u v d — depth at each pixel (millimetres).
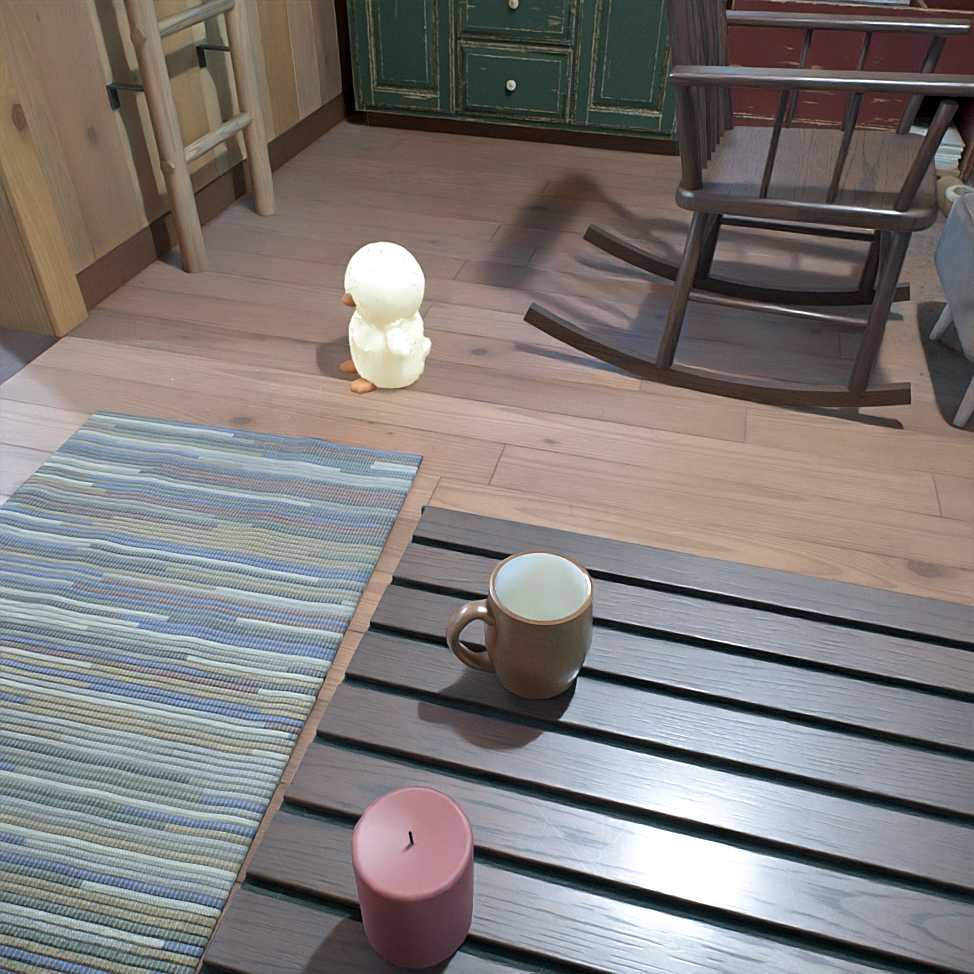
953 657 705
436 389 1867
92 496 1561
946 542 1509
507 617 610
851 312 2174
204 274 2285
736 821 590
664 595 754
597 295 2226
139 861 1036
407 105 3123
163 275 2277
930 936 532
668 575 774
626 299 2211
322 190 2770
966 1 2904
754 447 1719
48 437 1709
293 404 1813
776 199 1599
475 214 2634
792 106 1914
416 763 630
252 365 1932
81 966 941
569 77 2931
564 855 569
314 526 1508
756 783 613
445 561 783
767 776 626
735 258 2415
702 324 2113
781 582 769
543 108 3007
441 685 675
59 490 1572
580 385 1888
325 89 3154
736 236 2534
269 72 2749
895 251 1582
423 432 1742
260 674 1256
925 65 1793
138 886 1012
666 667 692
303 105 3010
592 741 638
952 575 1446
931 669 695
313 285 2245
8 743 1159
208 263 2337
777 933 540
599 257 2407
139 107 2167
